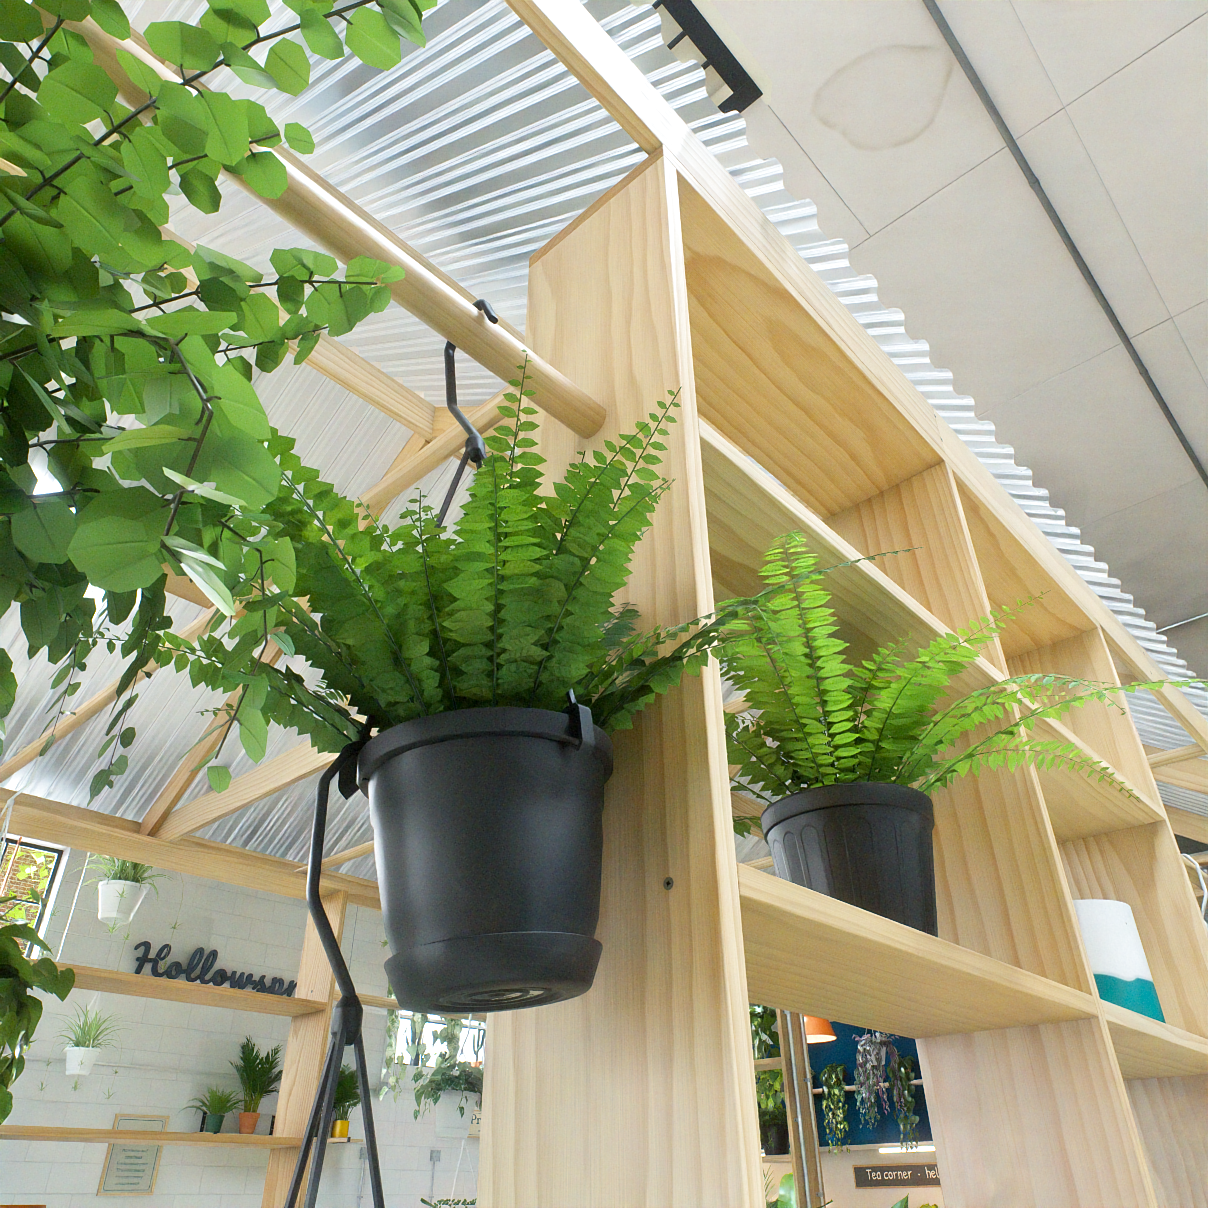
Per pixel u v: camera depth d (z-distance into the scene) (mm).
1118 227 3863
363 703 511
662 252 808
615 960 530
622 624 613
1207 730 2127
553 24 799
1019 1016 858
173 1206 7521
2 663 481
